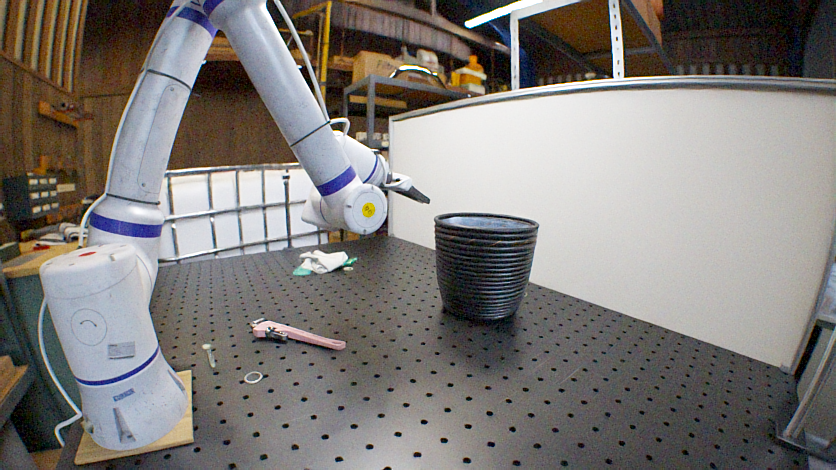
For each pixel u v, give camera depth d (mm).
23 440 569
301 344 681
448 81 5256
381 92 2383
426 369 614
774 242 472
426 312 879
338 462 387
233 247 1565
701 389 463
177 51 413
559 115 930
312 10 3447
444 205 1472
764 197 482
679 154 649
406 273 1210
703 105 565
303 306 884
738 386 441
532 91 973
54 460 586
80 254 303
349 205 586
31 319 621
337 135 696
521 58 5836
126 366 314
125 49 2770
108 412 287
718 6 2669
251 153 4387
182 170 1267
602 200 863
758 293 512
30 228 1049
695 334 658
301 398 503
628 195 792
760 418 341
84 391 276
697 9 2956
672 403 446
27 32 760
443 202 1475
